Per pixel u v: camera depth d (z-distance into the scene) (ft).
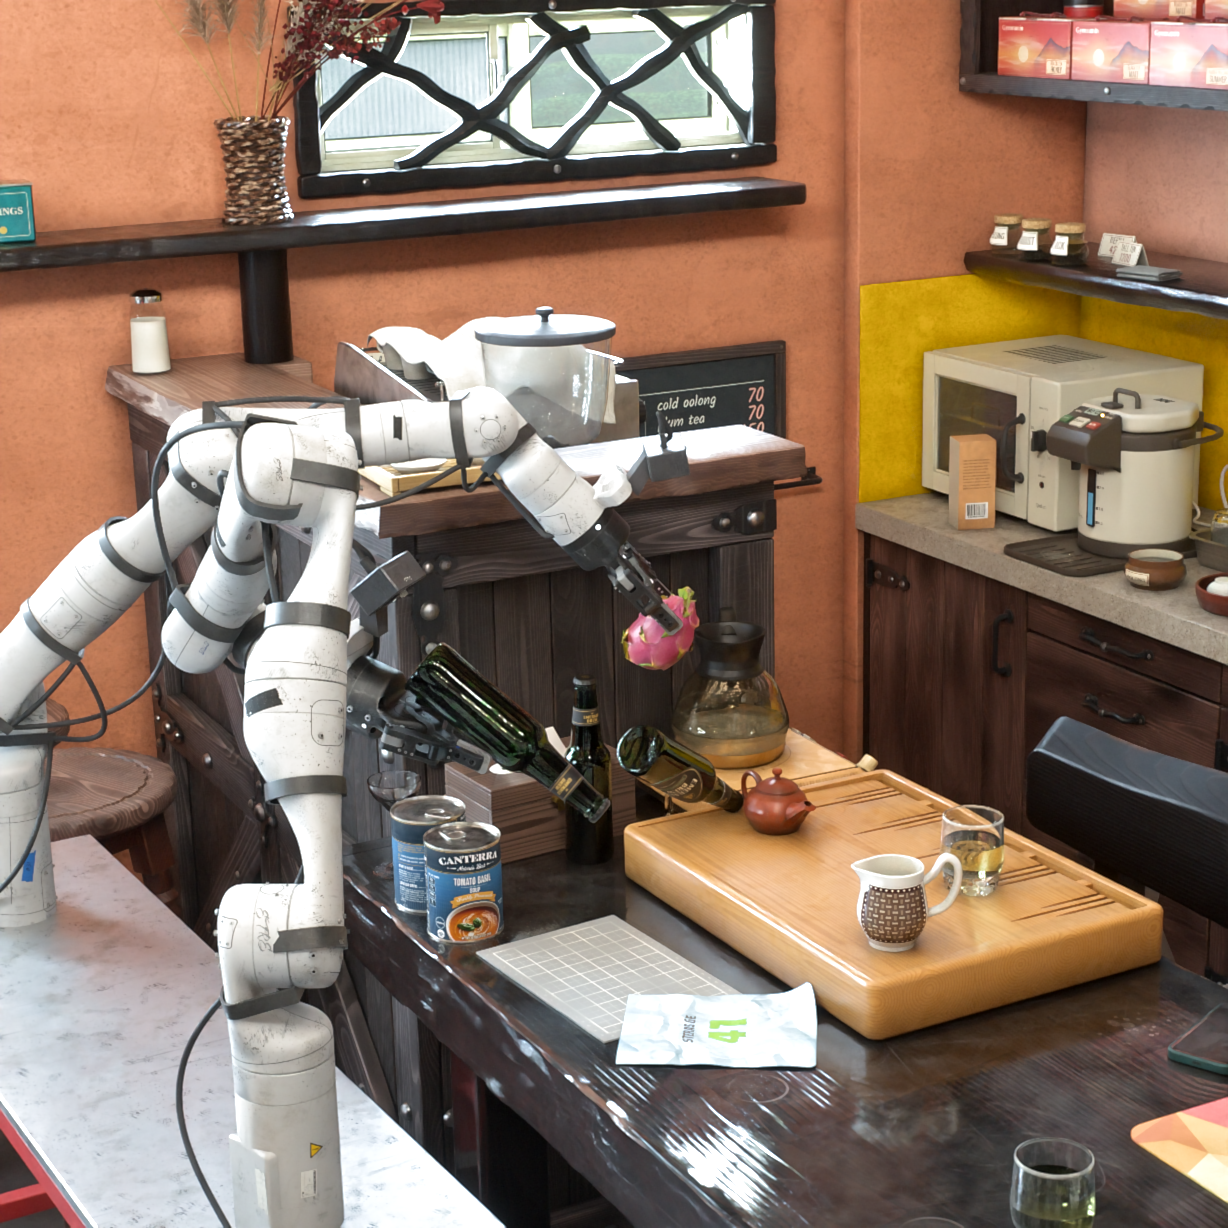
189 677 12.936
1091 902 8.481
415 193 13.338
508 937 8.789
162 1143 7.671
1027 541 13.839
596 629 10.294
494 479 9.042
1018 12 14.559
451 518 9.573
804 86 14.341
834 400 14.973
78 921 9.439
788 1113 7.428
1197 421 13.580
